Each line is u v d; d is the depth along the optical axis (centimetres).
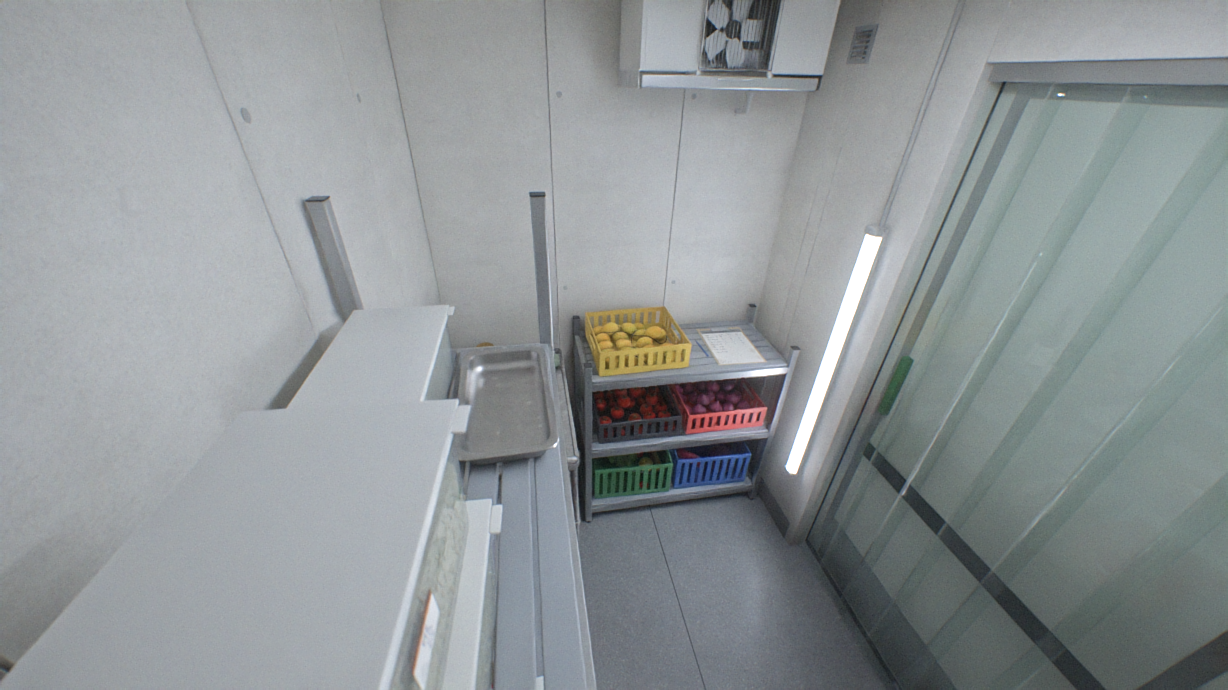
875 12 142.5
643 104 170.0
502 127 165.8
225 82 63.5
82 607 23.8
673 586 200.3
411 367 70.1
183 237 53.6
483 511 47.3
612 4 151.8
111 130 45.3
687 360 187.8
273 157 74.3
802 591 199.4
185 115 55.4
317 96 92.2
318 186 89.6
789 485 214.1
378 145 129.0
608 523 227.8
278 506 29.5
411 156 166.1
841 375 171.4
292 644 22.5
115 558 26.2
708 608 192.2
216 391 57.2
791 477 205.1
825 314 178.1
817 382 178.8
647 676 170.0
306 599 24.4
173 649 22.2
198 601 24.2
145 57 50.1
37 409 36.8
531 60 156.3
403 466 32.7
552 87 161.8
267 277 70.1
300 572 25.7
